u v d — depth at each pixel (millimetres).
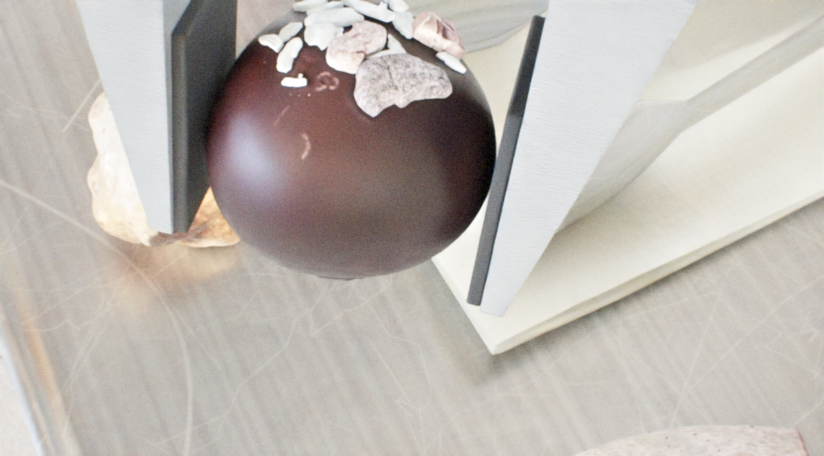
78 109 330
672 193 309
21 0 347
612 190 293
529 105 144
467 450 284
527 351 296
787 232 312
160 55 151
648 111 291
